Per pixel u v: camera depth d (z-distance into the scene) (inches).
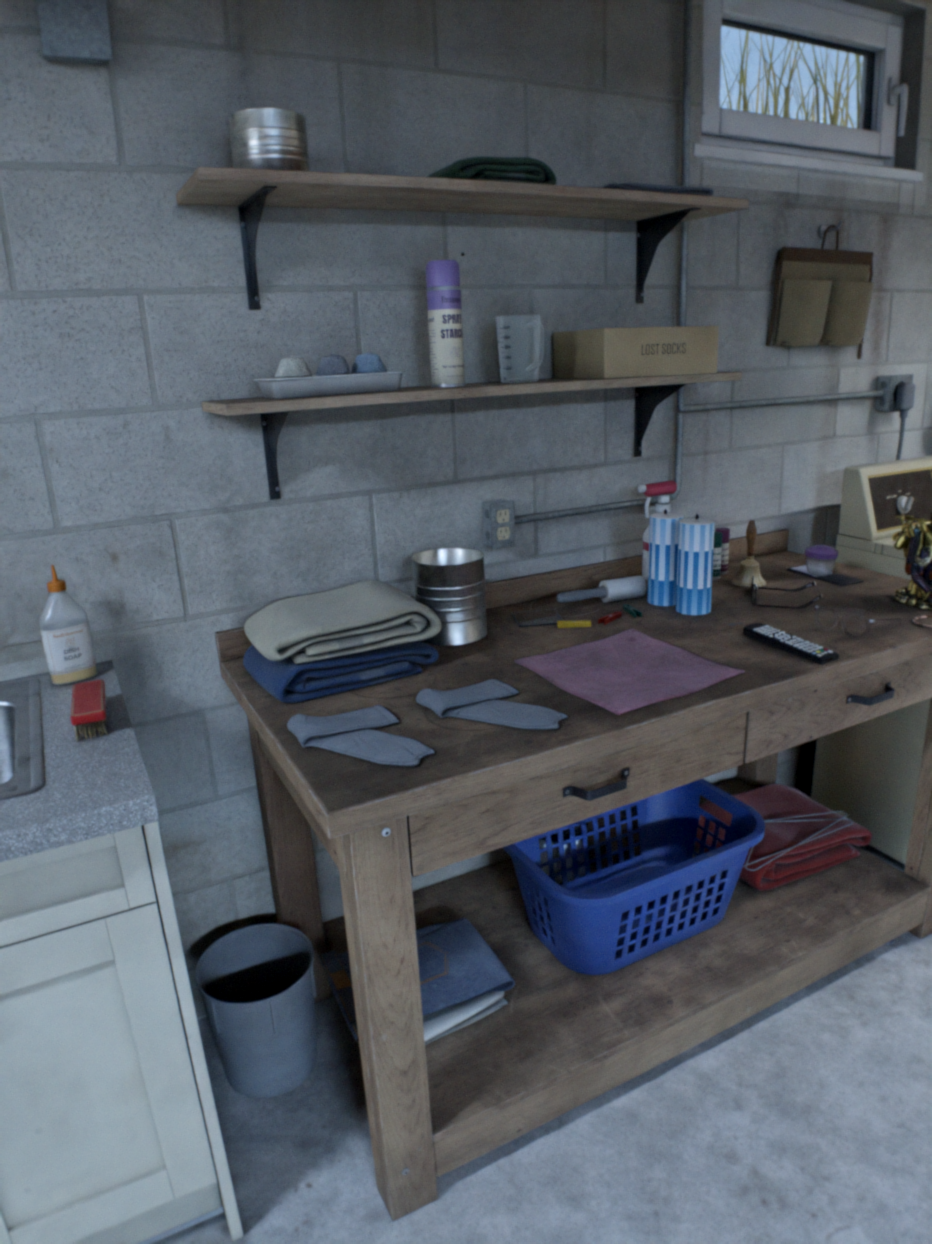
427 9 60.73
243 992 70.87
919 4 82.84
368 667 59.50
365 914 47.52
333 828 43.22
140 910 45.24
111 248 55.40
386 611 58.82
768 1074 65.66
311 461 65.75
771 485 90.09
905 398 92.11
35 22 49.94
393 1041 51.02
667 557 73.20
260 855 72.63
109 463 58.89
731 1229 53.70
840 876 79.96
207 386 60.67
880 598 74.08
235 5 54.86
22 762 46.20
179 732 66.39
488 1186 57.68
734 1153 59.11
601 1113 63.08
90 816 41.06
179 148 55.66
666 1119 62.24
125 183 54.75
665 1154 59.39
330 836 43.27
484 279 68.51
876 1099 62.67
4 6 48.97
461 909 78.10
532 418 74.05
